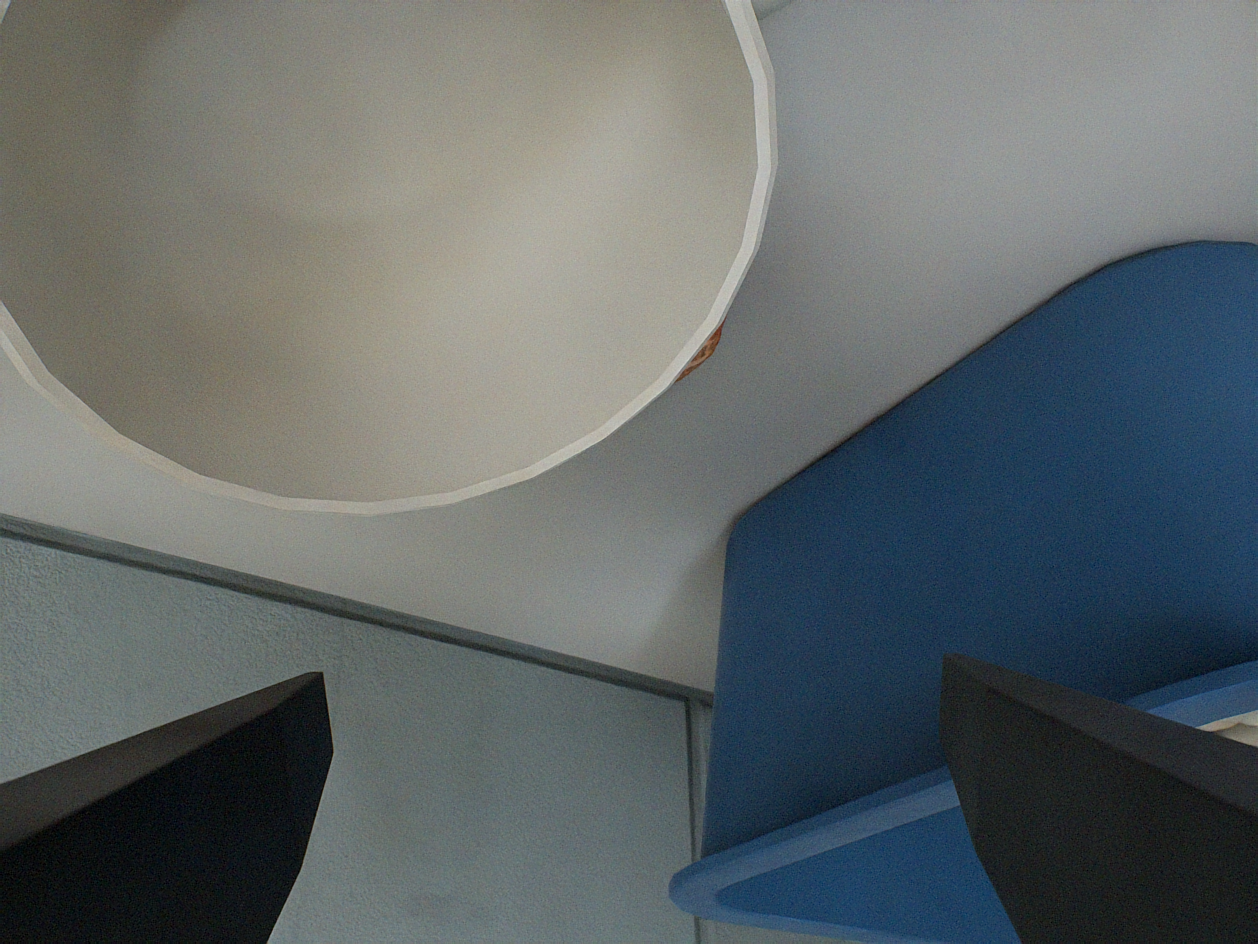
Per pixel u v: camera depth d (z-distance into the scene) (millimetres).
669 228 199
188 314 201
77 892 86
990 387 292
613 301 207
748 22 157
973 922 390
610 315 206
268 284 214
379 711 416
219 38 205
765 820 306
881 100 239
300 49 210
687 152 194
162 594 390
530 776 440
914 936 375
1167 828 87
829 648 309
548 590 419
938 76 234
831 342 303
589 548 394
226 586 404
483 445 202
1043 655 249
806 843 283
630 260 207
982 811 118
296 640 410
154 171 204
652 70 199
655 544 392
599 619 440
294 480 190
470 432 204
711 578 413
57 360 164
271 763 114
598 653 466
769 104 166
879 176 256
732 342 303
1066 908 103
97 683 368
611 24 201
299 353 211
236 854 108
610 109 209
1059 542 256
